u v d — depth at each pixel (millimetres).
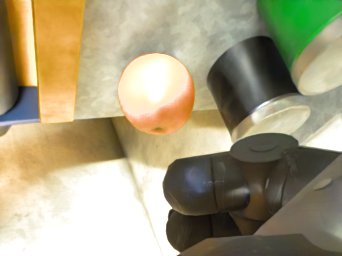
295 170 96
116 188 943
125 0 215
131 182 971
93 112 317
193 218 135
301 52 229
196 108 385
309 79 248
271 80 289
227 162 109
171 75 245
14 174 838
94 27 226
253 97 291
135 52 263
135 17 231
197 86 342
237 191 109
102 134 989
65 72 184
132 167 961
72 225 852
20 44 189
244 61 296
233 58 300
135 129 868
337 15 206
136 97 248
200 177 110
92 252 848
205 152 599
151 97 245
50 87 191
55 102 205
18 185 832
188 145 646
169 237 140
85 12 213
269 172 102
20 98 216
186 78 255
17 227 795
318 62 229
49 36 159
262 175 104
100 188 922
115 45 248
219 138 551
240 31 287
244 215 120
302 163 95
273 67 294
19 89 218
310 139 383
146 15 233
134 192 963
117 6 217
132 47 257
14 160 851
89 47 241
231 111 309
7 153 850
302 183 94
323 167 91
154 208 889
